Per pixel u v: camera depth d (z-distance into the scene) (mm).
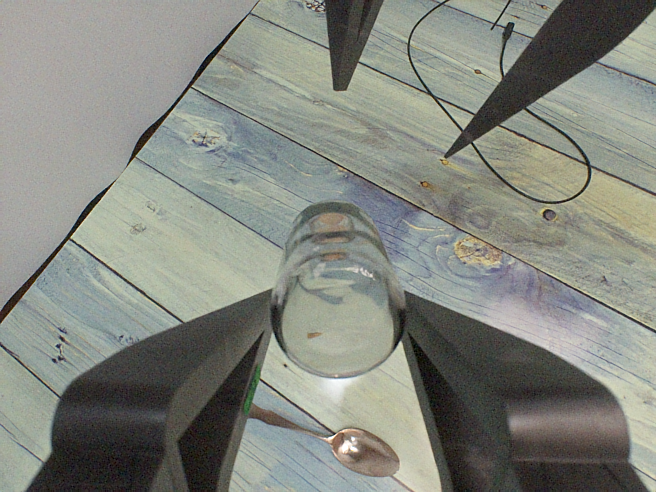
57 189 562
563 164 547
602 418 67
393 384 493
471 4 640
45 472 66
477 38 620
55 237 592
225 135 625
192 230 585
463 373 84
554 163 549
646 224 511
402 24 645
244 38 675
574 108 568
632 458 443
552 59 117
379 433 479
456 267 524
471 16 633
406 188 564
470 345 90
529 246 521
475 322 105
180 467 74
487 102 134
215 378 89
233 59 665
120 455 68
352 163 585
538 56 118
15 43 432
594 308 490
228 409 108
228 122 631
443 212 548
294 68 645
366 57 635
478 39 620
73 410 69
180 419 73
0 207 504
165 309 555
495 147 566
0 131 459
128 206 609
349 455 474
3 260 542
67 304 575
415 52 627
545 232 524
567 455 67
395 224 551
